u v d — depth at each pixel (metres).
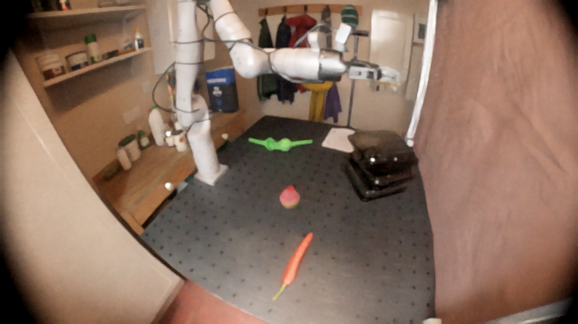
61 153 0.299
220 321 0.864
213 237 0.525
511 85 0.201
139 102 0.945
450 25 0.437
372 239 0.519
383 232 0.536
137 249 0.651
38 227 0.220
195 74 0.475
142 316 0.599
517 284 0.121
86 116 0.588
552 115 0.112
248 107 2.123
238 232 0.548
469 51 0.348
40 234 0.223
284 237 0.539
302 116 1.968
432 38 0.616
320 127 1.116
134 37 0.667
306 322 0.331
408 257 0.450
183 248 0.478
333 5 1.195
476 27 0.284
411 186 0.698
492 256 0.197
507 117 0.221
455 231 0.365
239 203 0.647
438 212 0.503
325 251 0.498
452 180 0.454
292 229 0.563
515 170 0.191
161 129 0.971
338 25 1.310
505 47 0.197
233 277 0.425
